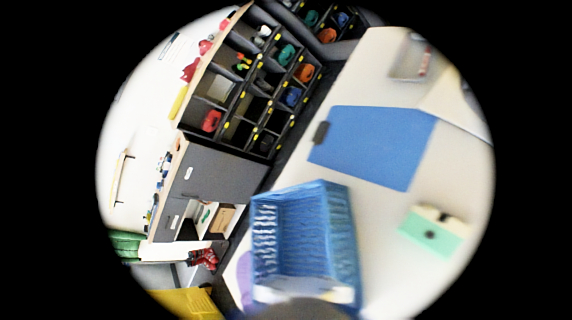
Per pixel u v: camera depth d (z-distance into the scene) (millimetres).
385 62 476
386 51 481
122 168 1341
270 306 108
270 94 1524
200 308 1590
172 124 1172
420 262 313
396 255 347
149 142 1397
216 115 1340
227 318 1762
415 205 316
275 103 1523
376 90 477
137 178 1461
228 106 1343
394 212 374
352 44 1239
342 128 520
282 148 1859
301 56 1431
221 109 1442
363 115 484
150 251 1859
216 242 2276
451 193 310
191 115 1483
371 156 440
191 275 2613
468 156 302
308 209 530
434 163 344
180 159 1220
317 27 1186
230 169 1520
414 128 384
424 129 369
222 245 2156
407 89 417
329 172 515
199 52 1193
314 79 1703
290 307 100
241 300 586
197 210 1932
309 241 499
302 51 1430
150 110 1288
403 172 380
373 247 383
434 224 287
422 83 393
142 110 1250
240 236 1956
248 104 1745
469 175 294
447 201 312
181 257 2184
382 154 422
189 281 2625
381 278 352
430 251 280
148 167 1483
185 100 1104
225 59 1409
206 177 1422
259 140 1791
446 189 318
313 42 1440
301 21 1181
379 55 496
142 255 1810
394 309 312
